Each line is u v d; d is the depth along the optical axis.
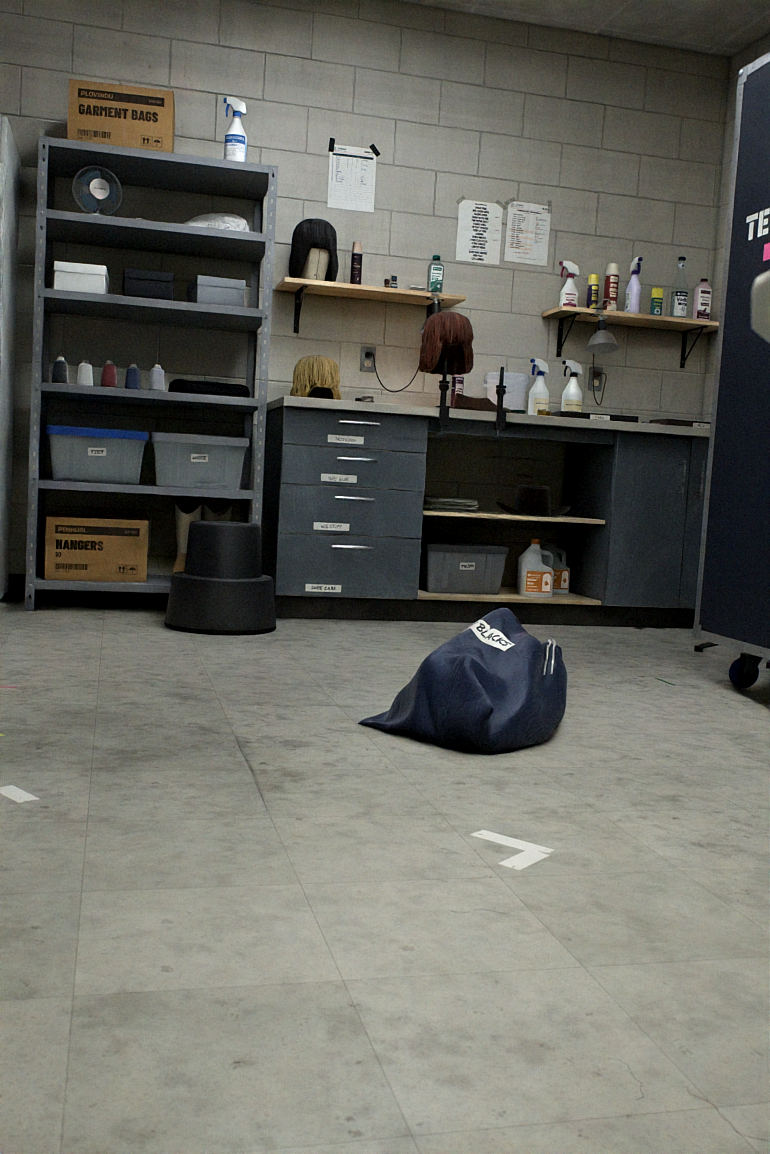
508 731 2.387
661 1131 1.002
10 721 2.440
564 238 5.159
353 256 4.787
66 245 4.629
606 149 5.167
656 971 1.341
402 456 4.495
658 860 1.754
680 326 5.212
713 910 1.552
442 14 4.919
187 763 2.174
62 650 3.414
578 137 5.128
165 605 4.708
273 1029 1.146
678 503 4.817
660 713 2.960
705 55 5.241
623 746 2.542
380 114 4.895
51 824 1.758
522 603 4.760
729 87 5.277
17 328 4.614
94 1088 1.019
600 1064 1.114
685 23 4.926
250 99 4.753
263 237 4.361
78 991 1.205
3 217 3.962
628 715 2.907
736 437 3.294
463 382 4.957
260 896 1.507
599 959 1.366
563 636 4.443
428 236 5.001
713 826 1.955
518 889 1.590
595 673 3.564
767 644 3.101
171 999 1.199
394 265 4.976
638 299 5.081
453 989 1.262
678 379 5.370
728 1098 1.064
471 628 2.611
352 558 4.485
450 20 4.930
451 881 1.607
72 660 3.249
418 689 2.484
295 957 1.322
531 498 4.859
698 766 2.392
